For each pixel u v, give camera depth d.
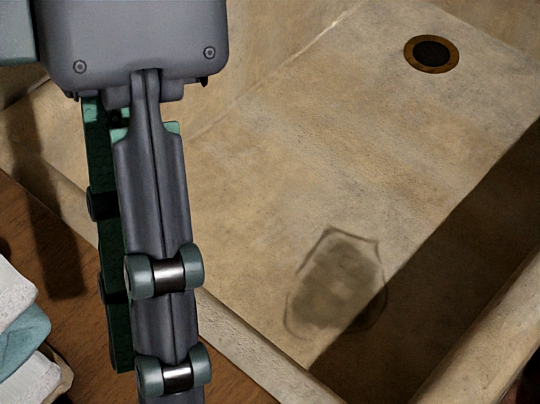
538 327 0.706
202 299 0.704
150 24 0.257
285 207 1.002
